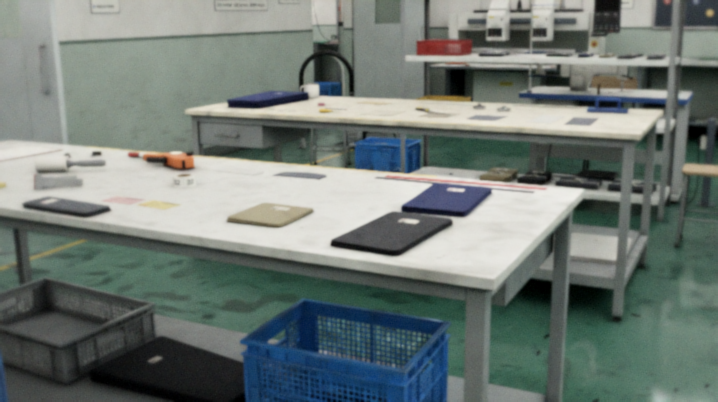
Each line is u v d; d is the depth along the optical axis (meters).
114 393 2.407
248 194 2.191
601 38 8.443
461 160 7.295
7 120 4.982
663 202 5.042
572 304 3.642
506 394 2.370
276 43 8.451
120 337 2.635
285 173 2.471
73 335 2.807
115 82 6.378
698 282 3.907
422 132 3.666
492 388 2.410
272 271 4.182
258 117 4.047
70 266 4.307
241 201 2.109
